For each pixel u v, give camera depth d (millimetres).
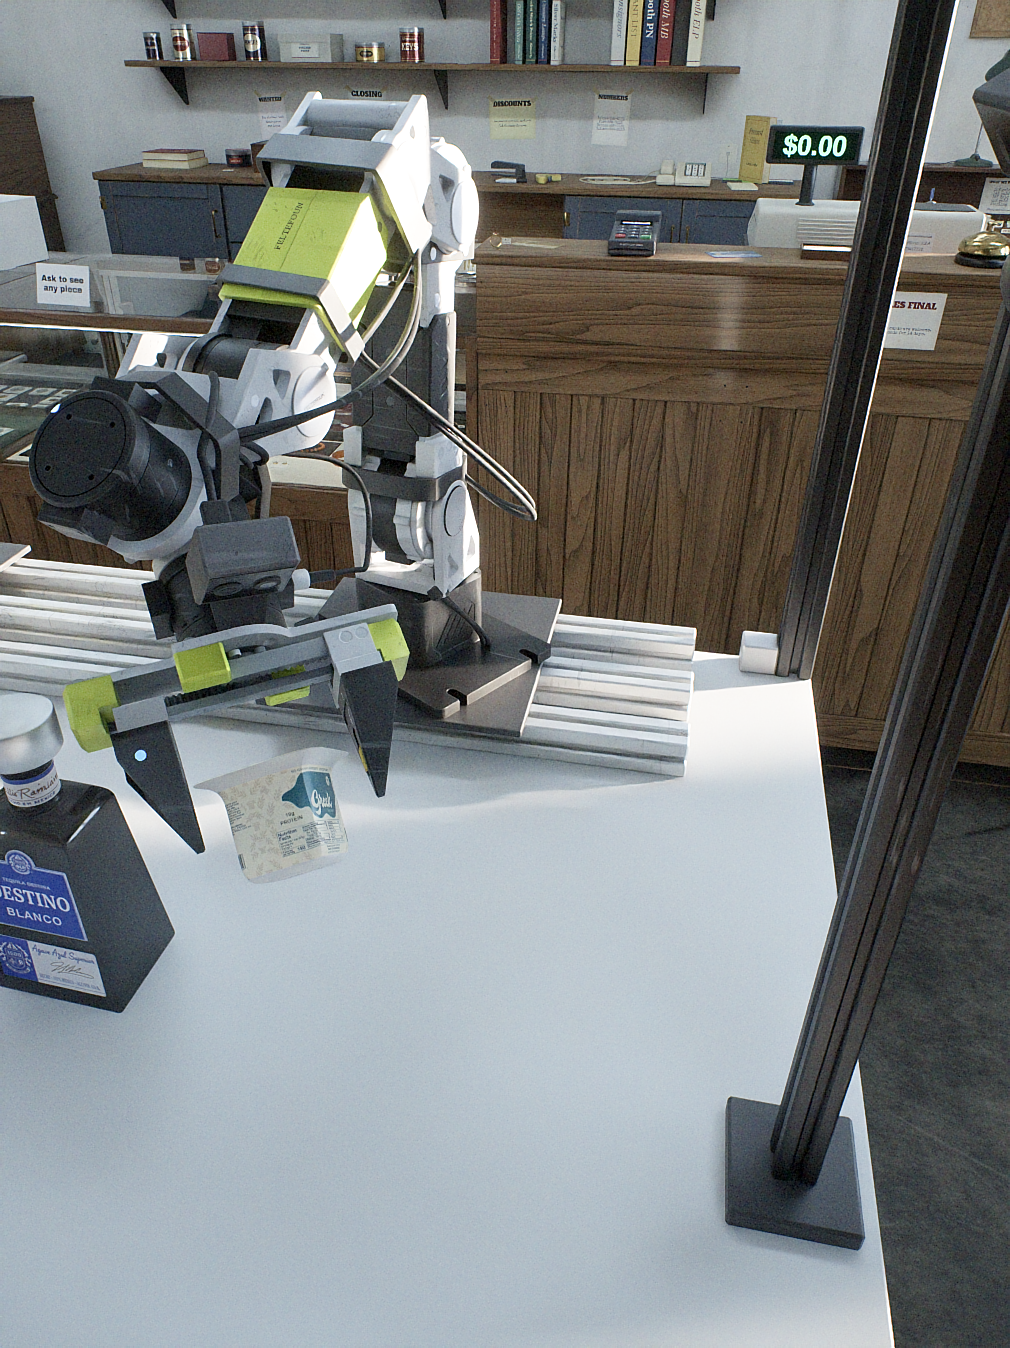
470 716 718
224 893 616
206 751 740
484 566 2033
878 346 676
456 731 741
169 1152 472
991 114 273
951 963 1723
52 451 436
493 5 3766
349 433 688
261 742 750
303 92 4229
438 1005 546
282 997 549
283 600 509
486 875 631
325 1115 489
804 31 3777
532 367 1792
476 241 4227
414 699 725
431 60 4071
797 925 597
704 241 3827
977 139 3855
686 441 1818
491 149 4207
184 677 449
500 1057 518
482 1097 498
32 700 482
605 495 1905
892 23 3711
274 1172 464
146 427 441
